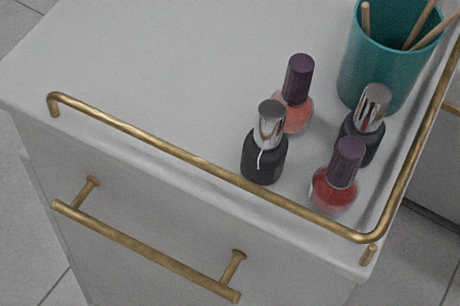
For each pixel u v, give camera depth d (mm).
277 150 438
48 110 488
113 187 538
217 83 513
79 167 539
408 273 1120
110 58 520
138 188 513
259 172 447
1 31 1367
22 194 1157
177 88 507
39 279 1072
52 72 508
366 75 461
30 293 1058
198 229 520
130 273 722
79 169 543
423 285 1110
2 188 1161
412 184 1098
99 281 822
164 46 531
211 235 517
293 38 545
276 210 453
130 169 476
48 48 521
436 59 542
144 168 466
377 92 420
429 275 1121
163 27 542
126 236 516
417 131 461
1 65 509
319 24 556
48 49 521
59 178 585
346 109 506
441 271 1126
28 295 1056
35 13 1402
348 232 410
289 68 433
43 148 545
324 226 414
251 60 528
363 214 455
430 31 465
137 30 538
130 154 471
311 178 469
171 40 535
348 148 397
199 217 500
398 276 1116
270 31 548
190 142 480
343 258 436
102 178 534
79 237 706
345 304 1082
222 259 548
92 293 897
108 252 698
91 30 535
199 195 457
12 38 1358
